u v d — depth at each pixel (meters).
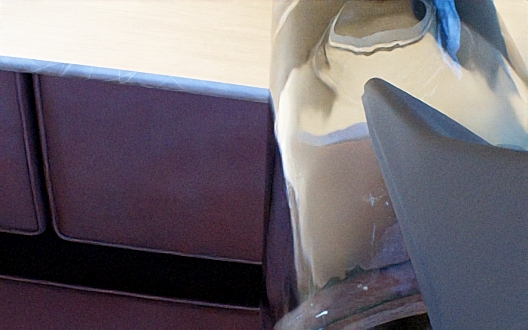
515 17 0.187
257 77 0.207
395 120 0.060
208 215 0.674
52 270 0.754
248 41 0.198
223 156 0.620
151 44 0.199
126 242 0.718
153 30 0.196
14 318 0.621
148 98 0.577
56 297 0.649
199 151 0.618
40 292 0.650
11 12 0.191
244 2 0.188
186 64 0.204
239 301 0.765
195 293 0.763
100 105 0.580
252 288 0.782
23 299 0.639
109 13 0.192
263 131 0.596
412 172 0.050
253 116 0.585
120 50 0.201
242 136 0.602
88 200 0.669
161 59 0.203
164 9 0.190
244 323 0.664
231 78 0.208
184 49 0.200
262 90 0.211
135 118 0.595
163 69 0.206
